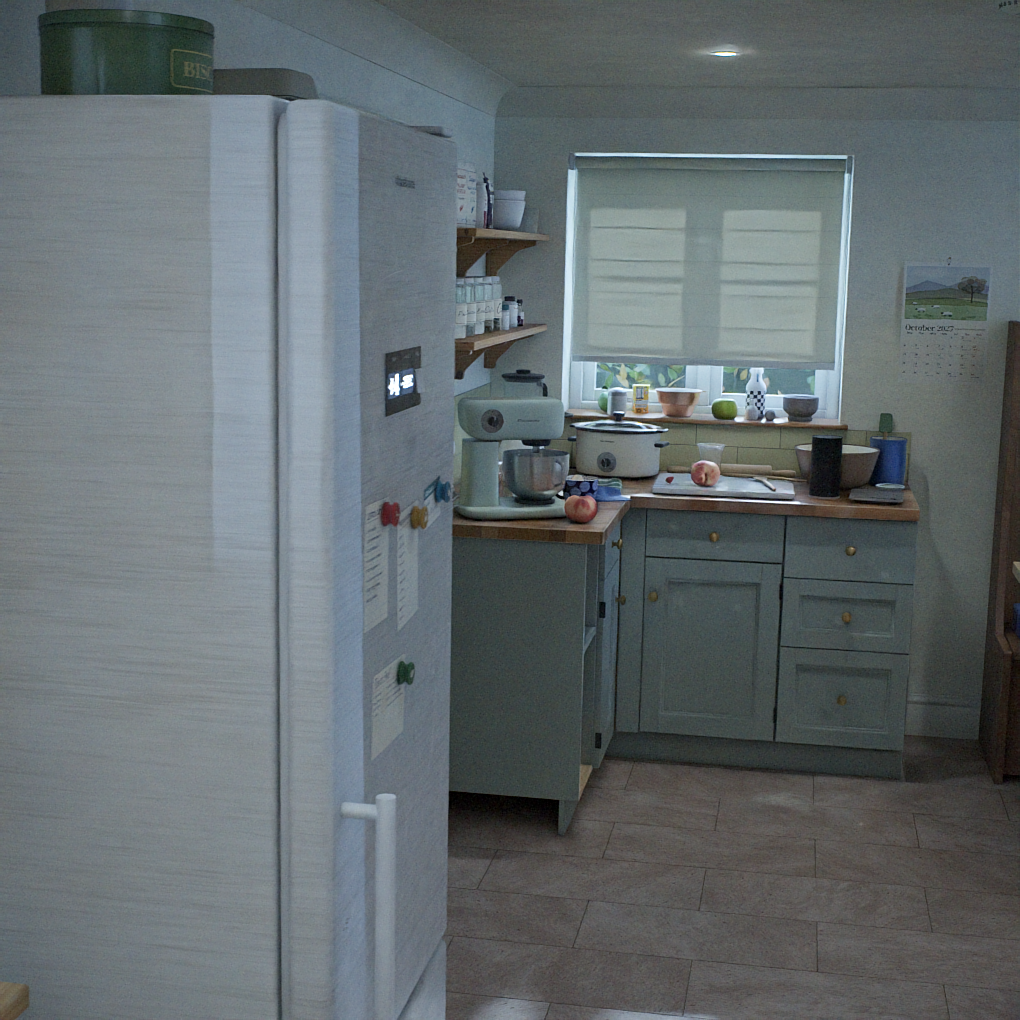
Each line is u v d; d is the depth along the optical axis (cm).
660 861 444.9
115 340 167.5
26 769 177.7
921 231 541.5
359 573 178.2
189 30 177.4
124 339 167.3
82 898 179.0
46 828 178.4
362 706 182.3
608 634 503.7
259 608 169.4
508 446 530.7
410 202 192.3
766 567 510.7
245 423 166.3
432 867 223.6
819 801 496.8
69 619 173.7
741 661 518.1
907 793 505.8
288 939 176.4
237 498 167.8
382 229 180.4
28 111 165.2
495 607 455.5
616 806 488.6
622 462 543.2
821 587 508.5
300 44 347.7
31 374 169.9
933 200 539.1
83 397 169.2
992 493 551.2
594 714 485.9
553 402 462.7
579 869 438.0
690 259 562.4
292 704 170.6
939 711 565.1
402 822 204.5
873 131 539.1
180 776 174.3
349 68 385.0
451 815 477.8
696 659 520.7
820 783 513.8
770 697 517.3
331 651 169.4
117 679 173.8
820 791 506.1
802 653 513.1
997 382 544.9
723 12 372.9
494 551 452.9
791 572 509.4
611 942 391.9
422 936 219.4
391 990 178.2
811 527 505.9
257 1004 177.1
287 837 174.4
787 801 496.3
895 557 502.6
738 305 561.7
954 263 540.5
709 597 516.6
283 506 168.3
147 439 168.6
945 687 565.0
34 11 229.2
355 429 173.6
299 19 344.0
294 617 168.8
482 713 461.5
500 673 458.5
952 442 550.9
